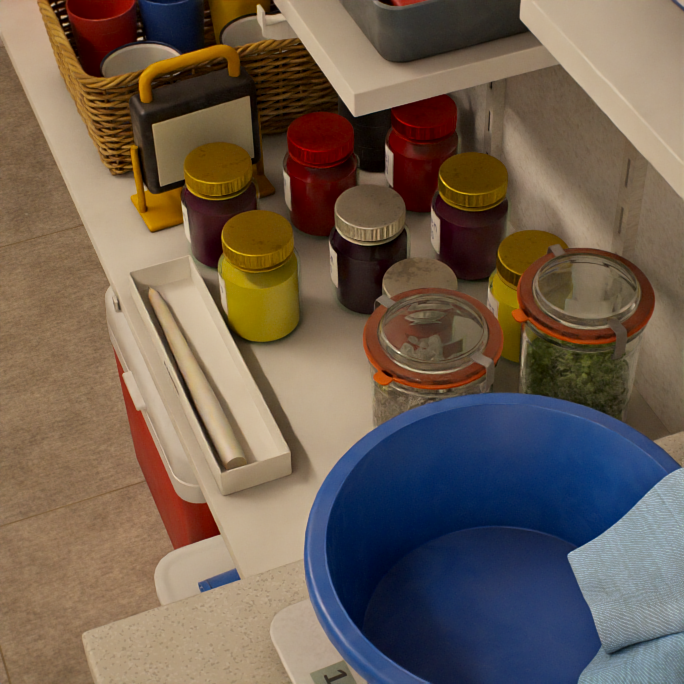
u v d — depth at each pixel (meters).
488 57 0.950
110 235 1.504
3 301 2.584
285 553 1.219
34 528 2.232
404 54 0.937
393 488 0.993
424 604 1.000
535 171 1.446
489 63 0.951
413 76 0.937
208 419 1.294
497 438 1.003
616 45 0.740
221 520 1.245
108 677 0.994
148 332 1.402
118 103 1.495
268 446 1.298
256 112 1.478
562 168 1.388
